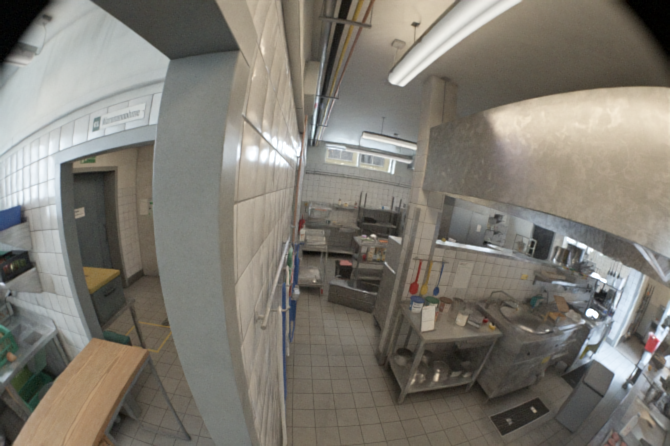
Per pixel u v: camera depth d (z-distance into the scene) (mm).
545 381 2286
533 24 439
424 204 1970
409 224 2115
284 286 845
